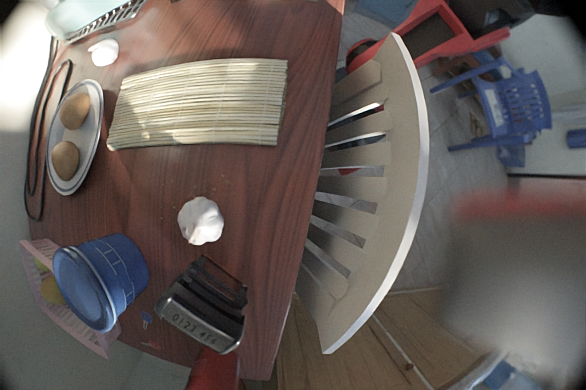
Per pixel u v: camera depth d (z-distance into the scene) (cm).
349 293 19.7
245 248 20.1
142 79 14.0
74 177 13.9
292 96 17.9
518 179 105.2
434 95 94.4
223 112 16.7
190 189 18.3
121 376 37.8
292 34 16.2
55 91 10.4
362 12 74.3
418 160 13.1
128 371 44.0
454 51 16.8
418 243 110.8
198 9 13.3
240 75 16.0
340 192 27.1
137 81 13.9
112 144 14.8
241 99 16.8
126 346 49.3
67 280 8.9
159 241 18.7
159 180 17.7
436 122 98.0
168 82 14.9
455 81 67.8
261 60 15.7
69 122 11.0
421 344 51.6
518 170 100.6
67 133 13.2
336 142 29.6
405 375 36.7
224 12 14.2
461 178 108.5
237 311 15.6
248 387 65.7
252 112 17.1
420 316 73.7
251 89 16.6
